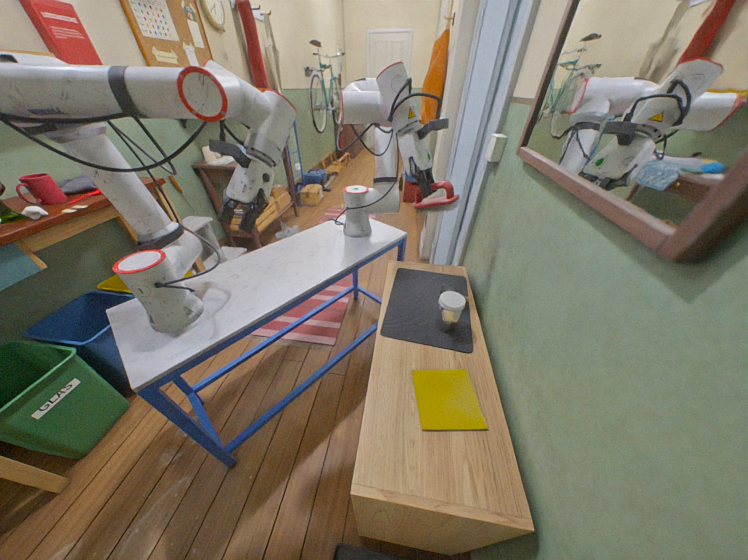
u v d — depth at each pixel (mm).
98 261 1357
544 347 477
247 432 1026
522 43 688
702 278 240
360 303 1831
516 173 677
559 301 446
